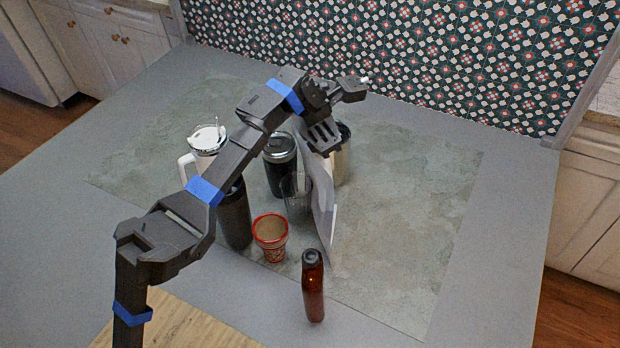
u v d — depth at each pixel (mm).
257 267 960
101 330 870
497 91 1182
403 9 1148
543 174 1131
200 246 547
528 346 826
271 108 611
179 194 583
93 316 891
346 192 1102
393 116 1312
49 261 986
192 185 586
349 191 1104
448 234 1004
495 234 1004
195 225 555
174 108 1364
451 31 1126
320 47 1373
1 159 2378
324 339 844
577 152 1317
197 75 1493
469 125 1273
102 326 876
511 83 1146
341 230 1020
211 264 968
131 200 1103
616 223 1424
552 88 1103
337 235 1010
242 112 628
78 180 1160
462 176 1130
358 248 984
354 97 711
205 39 1612
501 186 1106
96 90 2516
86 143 1263
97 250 1003
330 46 1351
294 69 642
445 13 1101
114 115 1351
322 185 917
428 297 897
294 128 968
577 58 1024
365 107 1346
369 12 1203
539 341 1616
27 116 2636
